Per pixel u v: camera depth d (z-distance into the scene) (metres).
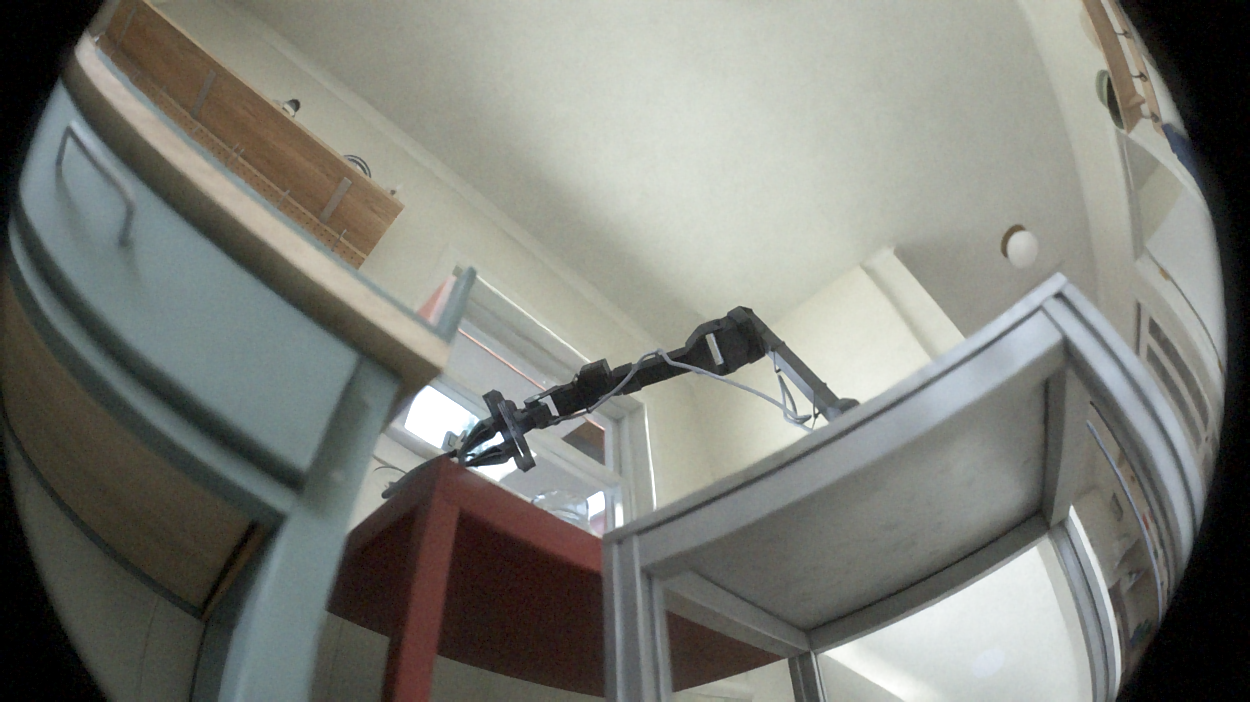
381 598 0.571
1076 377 0.276
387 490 0.722
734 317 0.819
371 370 0.358
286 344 0.287
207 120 0.940
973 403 0.308
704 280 2.165
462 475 0.459
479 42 1.525
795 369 0.722
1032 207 1.886
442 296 0.468
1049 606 0.821
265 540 0.284
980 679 0.855
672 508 0.440
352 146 1.478
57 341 0.160
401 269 1.348
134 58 0.745
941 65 1.523
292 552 0.232
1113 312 2.118
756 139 1.777
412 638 0.319
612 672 0.360
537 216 1.963
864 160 1.813
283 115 0.975
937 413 0.324
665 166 1.847
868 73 1.584
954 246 2.048
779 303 2.246
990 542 0.555
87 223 0.181
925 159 1.790
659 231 2.018
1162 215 1.486
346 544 0.534
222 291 0.262
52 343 0.160
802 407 1.921
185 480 0.263
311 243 0.336
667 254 2.084
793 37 1.521
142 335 0.199
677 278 2.157
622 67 1.608
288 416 0.261
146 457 0.251
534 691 0.864
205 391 0.222
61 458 0.272
